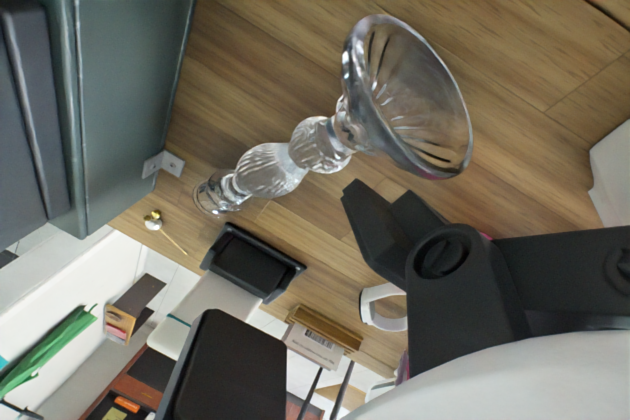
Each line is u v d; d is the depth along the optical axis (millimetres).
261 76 263
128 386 3389
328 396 2881
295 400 3986
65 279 1698
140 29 211
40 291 1507
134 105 261
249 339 104
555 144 224
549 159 232
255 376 94
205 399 79
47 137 216
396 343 481
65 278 1689
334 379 3216
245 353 99
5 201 223
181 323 346
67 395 3415
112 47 201
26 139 203
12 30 153
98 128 243
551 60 193
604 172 194
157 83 267
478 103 222
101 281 2214
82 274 1846
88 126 232
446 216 295
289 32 232
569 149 223
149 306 3606
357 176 298
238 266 392
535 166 238
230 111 297
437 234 52
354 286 418
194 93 297
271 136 300
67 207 291
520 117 220
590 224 254
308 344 483
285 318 509
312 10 218
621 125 199
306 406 2821
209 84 285
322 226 361
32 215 258
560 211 255
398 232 63
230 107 294
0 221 232
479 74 211
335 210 337
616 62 184
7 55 161
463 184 268
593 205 244
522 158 238
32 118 196
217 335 97
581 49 185
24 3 152
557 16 179
